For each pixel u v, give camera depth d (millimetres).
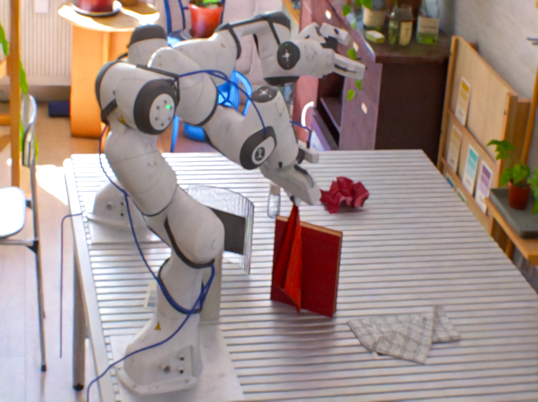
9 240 4207
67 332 4635
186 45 3169
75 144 6222
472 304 3389
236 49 3262
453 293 3435
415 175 4150
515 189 4068
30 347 4521
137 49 3188
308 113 6020
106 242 3512
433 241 3716
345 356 3093
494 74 4375
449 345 3184
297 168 2988
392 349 3126
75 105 6240
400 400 2947
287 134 2953
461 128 4656
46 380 4341
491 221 4352
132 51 3205
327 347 3132
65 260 5133
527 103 4214
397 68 4787
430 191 4043
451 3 5047
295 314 3257
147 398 2839
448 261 3607
